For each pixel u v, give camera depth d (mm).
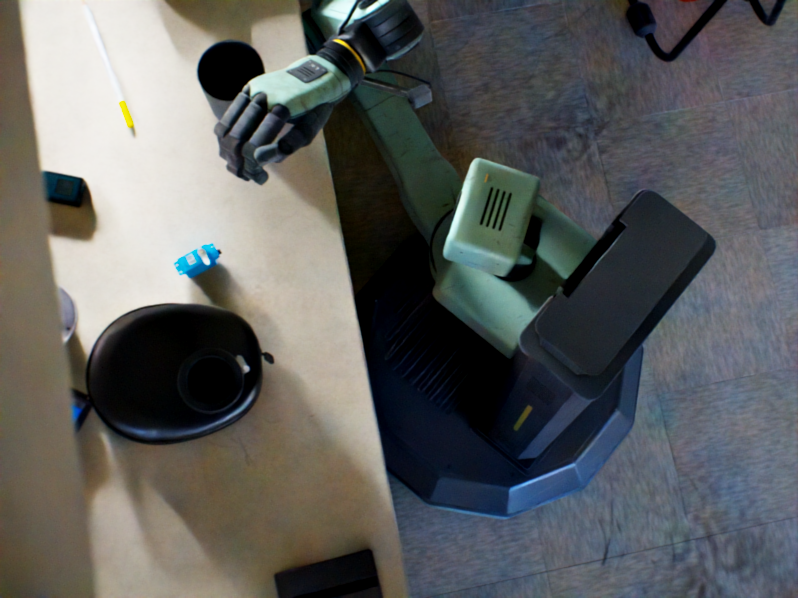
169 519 1574
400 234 2743
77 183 1651
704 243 1546
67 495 319
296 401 1622
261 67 1662
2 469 269
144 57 1726
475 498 2395
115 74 1717
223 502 1584
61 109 1699
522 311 1767
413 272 2456
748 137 2857
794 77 2903
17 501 275
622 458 2654
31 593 272
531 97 2845
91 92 1708
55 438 318
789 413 2704
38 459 298
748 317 2751
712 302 2754
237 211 1680
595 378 1539
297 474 1599
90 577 326
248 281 1658
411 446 2372
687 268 1582
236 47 1648
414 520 2592
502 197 1597
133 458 1590
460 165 2792
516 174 1607
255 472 1596
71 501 322
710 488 2651
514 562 2585
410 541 2581
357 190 2761
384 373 2403
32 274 326
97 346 1543
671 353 2719
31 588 273
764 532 2636
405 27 1577
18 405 290
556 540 2602
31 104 360
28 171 342
